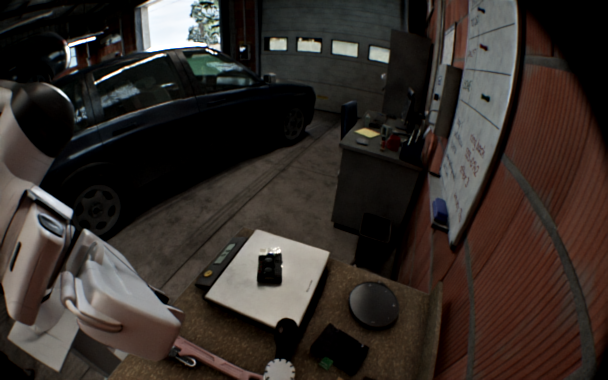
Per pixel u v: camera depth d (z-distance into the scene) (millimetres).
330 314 571
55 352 528
